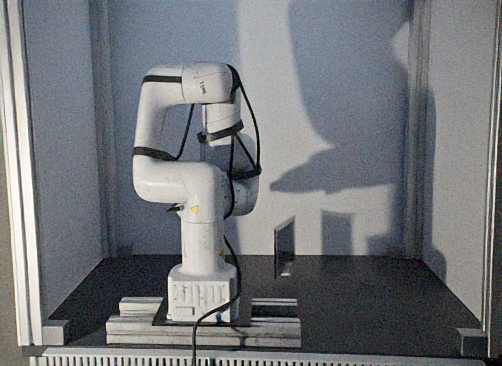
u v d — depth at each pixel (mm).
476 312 1286
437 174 1544
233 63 1722
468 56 1318
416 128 1661
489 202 1089
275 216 1774
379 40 1668
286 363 1124
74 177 1553
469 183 1312
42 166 1331
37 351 1209
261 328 1160
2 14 1116
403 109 1687
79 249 1588
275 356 1131
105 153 1774
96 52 1724
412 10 1620
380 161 1715
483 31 1233
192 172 1176
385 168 1717
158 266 1708
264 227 1783
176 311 1168
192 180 1172
